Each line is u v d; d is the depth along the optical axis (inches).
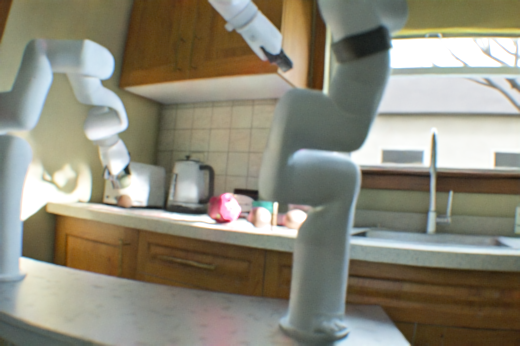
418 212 54.83
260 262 40.06
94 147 62.99
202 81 60.33
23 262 34.79
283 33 54.64
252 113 68.69
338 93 22.51
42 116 53.30
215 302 30.89
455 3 56.14
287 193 24.36
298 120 22.01
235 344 21.84
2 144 27.86
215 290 42.14
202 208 62.16
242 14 34.75
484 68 54.71
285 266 39.02
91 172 62.54
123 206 56.30
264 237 38.32
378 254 33.36
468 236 47.39
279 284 39.04
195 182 61.47
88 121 46.17
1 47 45.74
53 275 32.15
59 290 27.86
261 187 25.37
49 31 53.02
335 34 21.35
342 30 20.59
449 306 31.75
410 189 55.31
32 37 50.35
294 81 58.58
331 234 24.46
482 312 30.09
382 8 21.53
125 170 56.55
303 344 22.58
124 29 67.57
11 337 19.97
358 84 21.62
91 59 34.99
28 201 51.40
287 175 23.74
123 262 48.35
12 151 28.09
